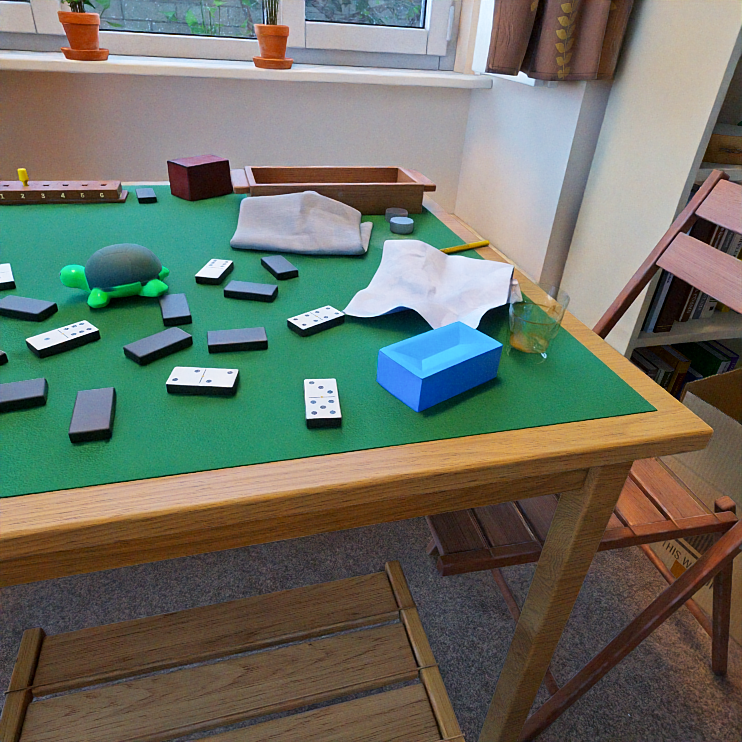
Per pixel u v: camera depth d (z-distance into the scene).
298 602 0.547
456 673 0.972
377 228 0.766
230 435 0.375
